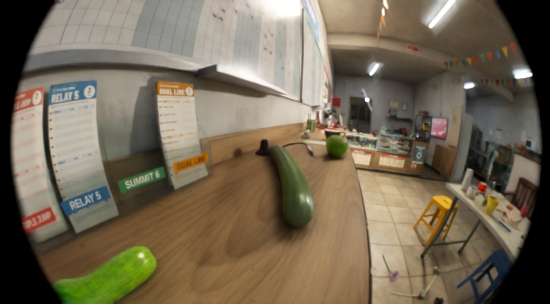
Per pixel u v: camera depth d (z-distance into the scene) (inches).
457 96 67.32
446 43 42.74
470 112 94.98
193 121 10.56
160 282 2.60
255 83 15.08
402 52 75.83
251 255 4.78
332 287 3.29
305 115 50.22
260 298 2.99
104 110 4.85
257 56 18.05
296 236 5.94
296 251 5.07
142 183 6.08
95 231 2.87
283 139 29.91
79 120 2.95
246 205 8.17
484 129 65.43
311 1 44.79
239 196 9.05
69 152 2.41
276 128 27.30
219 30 11.15
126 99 6.17
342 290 3.09
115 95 5.36
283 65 26.29
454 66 52.08
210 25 10.01
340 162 16.74
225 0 10.16
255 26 15.98
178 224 5.73
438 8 21.34
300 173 9.30
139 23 4.61
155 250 3.84
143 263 2.48
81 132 3.12
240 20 13.20
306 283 3.57
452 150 77.77
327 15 72.40
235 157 16.95
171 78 9.03
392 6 42.09
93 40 2.34
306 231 6.25
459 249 18.52
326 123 70.77
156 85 7.56
